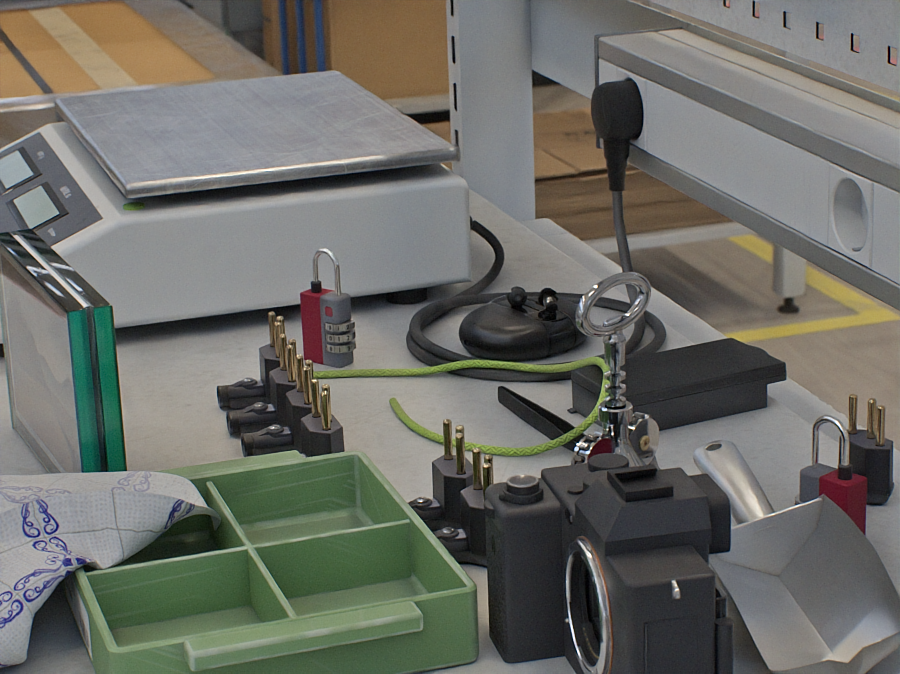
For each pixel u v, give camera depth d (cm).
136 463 119.2
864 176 112.1
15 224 143.4
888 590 93.6
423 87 603.7
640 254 475.6
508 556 93.2
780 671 91.3
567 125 449.8
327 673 92.6
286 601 94.0
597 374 122.9
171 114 154.9
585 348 135.0
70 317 107.1
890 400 383.4
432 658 94.1
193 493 106.1
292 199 139.2
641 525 87.2
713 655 86.2
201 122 152.0
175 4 716.6
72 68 296.4
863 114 119.9
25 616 94.0
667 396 120.5
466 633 94.3
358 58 595.4
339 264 141.3
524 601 94.0
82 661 96.5
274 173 138.7
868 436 110.0
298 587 100.9
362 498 109.8
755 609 96.5
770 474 114.4
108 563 99.1
